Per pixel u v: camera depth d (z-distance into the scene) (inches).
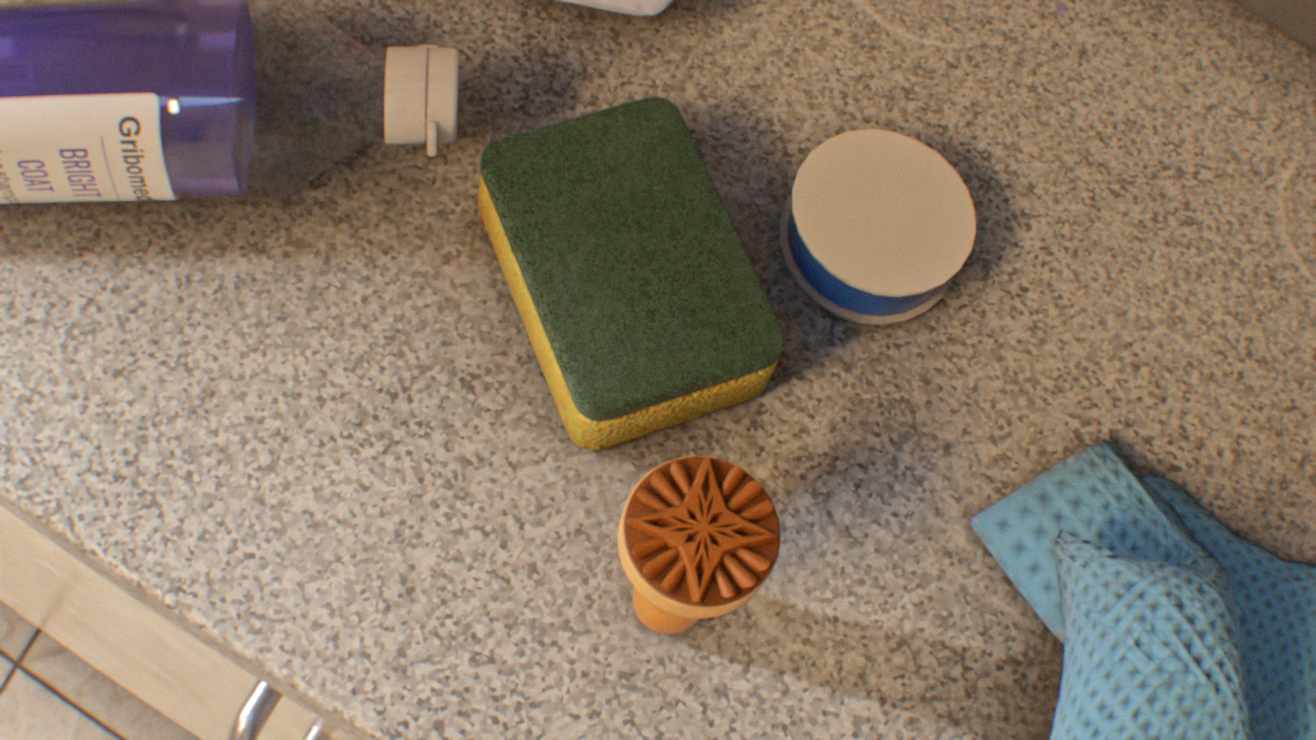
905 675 17.55
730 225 18.10
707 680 17.25
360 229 18.98
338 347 18.31
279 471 17.60
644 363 17.26
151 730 49.97
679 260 17.83
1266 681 17.61
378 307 18.58
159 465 17.43
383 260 18.84
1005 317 19.61
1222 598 15.55
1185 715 15.17
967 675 17.63
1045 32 21.62
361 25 20.20
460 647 17.05
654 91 20.32
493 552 17.55
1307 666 17.90
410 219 19.11
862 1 21.39
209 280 18.45
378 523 17.51
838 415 18.76
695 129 20.15
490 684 16.93
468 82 20.03
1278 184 21.13
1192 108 21.45
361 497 17.61
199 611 16.81
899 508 18.37
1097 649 15.53
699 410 18.12
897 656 17.63
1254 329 20.06
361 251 18.86
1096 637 15.62
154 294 18.28
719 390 17.75
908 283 18.56
